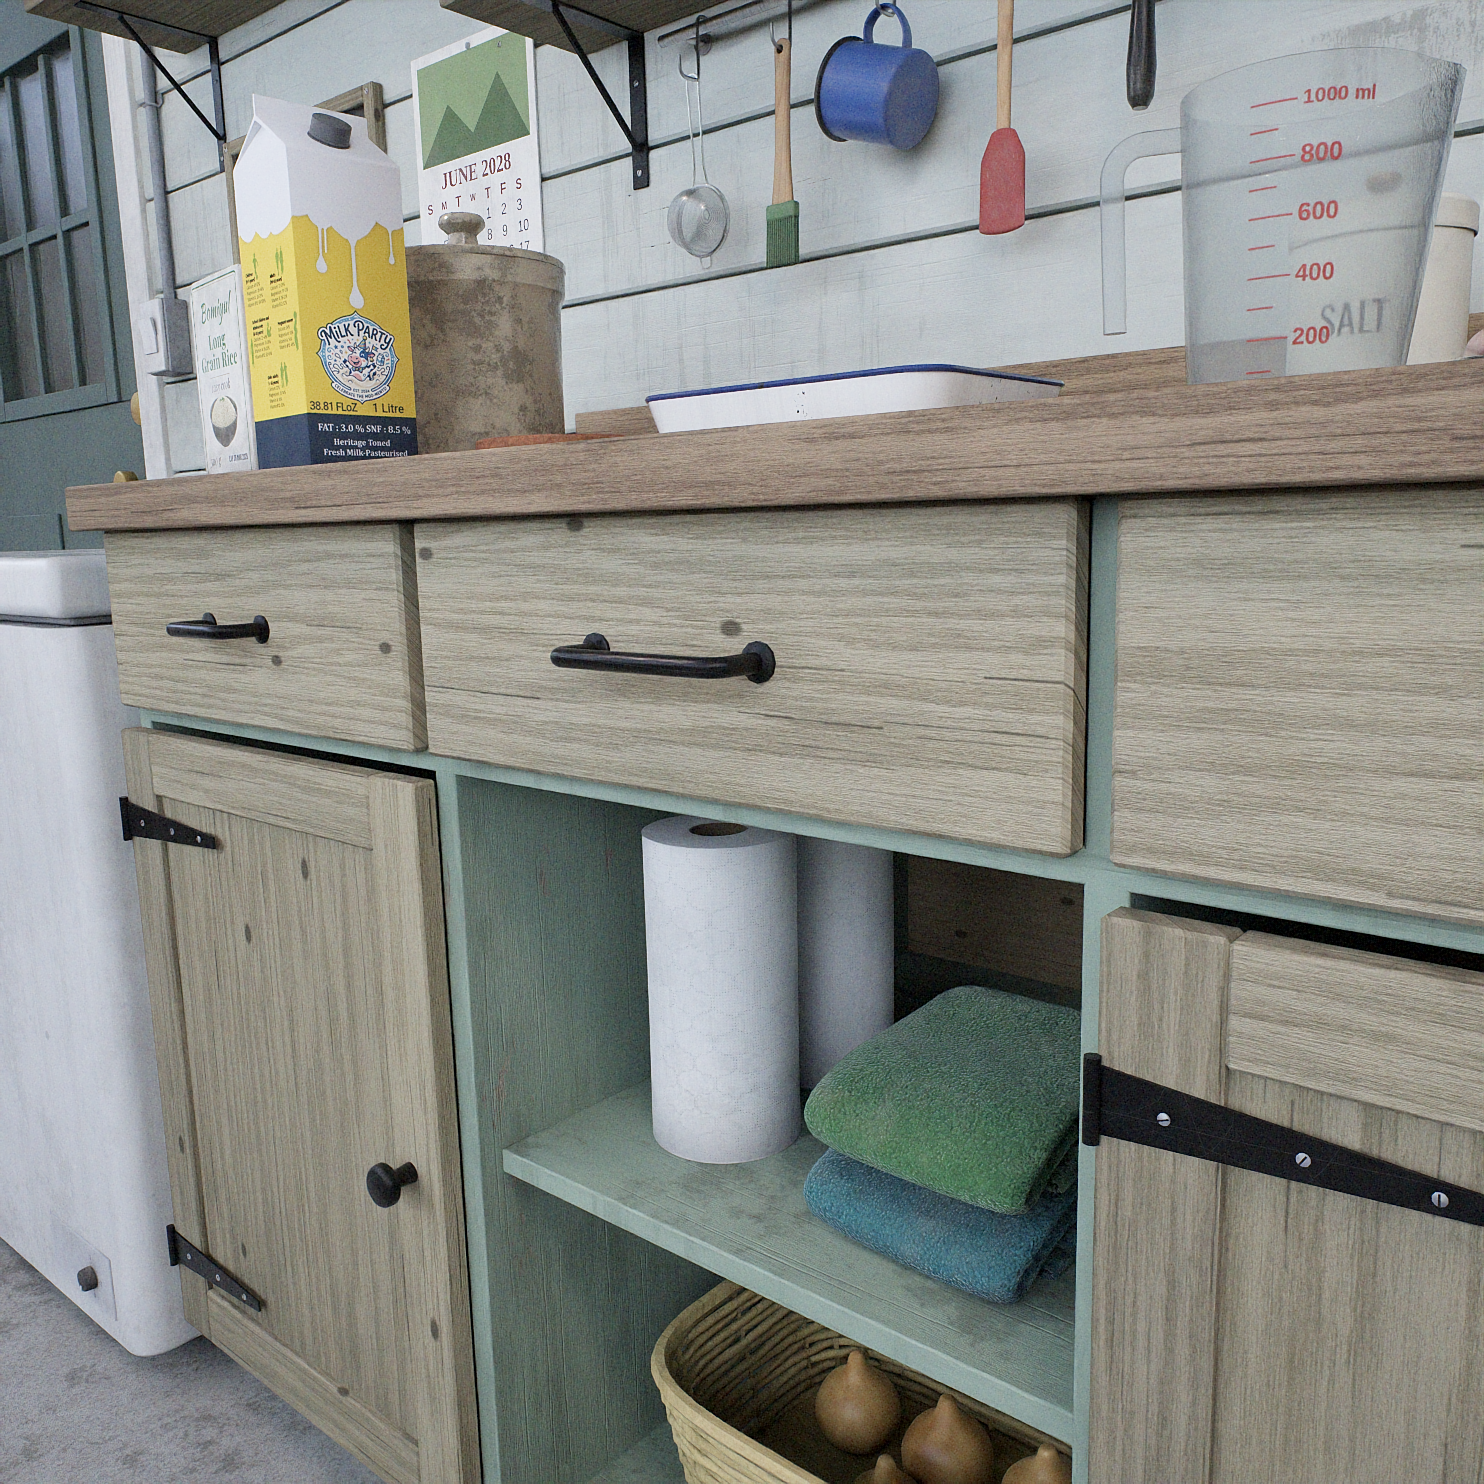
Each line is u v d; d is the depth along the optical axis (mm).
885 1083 791
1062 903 1206
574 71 1477
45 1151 1373
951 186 1187
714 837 886
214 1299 1192
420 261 1026
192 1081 1171
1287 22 983
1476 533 431
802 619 625
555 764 763
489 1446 957
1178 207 1056
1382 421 423
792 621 629
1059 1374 667
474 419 1053
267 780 987
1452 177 927
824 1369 1126
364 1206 998
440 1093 902
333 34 1763
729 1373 1052
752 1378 1070
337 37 1758
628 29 1382
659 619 689
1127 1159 549
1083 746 552
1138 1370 561
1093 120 1092
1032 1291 739
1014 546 545
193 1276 1216
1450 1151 470
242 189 935
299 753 1270
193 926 1123
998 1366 675
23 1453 1220
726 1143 894
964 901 1278
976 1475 967
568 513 715
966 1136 740
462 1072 909
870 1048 832
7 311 2718
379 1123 965
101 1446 1226
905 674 590
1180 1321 544
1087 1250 594
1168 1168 537
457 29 1597
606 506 669
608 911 988
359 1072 973
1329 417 434
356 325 929
